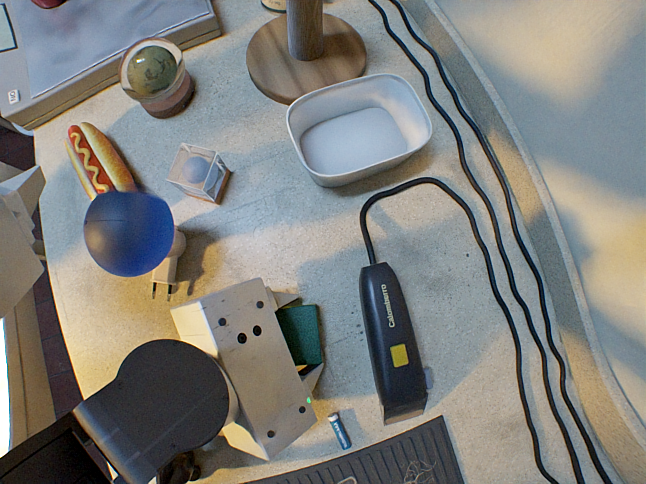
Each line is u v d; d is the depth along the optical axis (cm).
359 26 38.9
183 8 34.3
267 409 22.6
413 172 35.4
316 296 33.3
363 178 34.8
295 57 35.5
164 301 33.2
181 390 14.1
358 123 36.2
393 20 39.1
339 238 34.3
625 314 23.9
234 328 23.0
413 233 34.3
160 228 23.6
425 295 33.2
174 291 33.4
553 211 29.6
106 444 10.6
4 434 27.5
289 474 29.8
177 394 13.9
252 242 34.2
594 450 29.2
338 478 29.7
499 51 28.8
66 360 105.3
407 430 30.8
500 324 32.6
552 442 30.0
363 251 34.0
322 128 36.1
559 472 29.4
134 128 36.6
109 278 33.6
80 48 33.7
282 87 35.2
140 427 11.8
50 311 108.6
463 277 33.5
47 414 31.6
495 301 33.0
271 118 36.5
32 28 34.5
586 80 20.7
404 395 27.9
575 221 27.4
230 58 38.1
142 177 35.5
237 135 36.2
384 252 34.0
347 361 32.2
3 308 12.4
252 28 38.9
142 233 22.2
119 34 33.9
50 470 12.5
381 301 29.3
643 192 19.6
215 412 14.3
